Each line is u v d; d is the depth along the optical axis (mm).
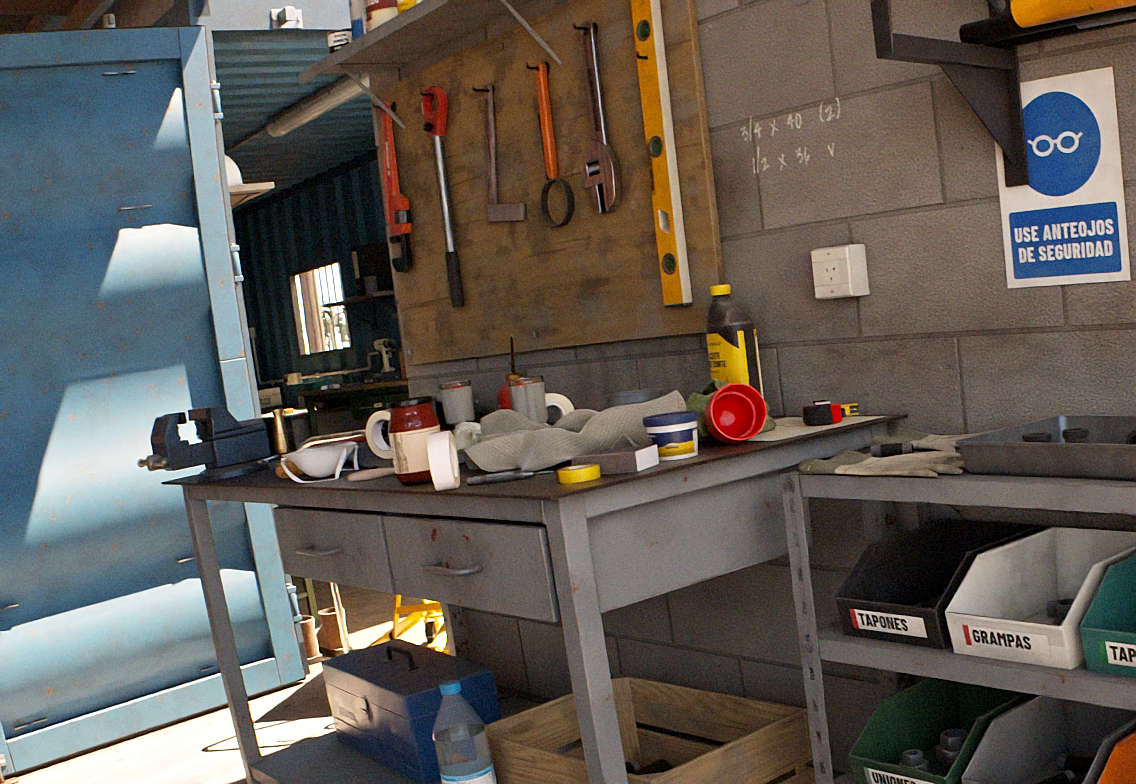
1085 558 1811
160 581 3767
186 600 3811
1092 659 1542
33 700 3451
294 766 2711
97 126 3372
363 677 2632
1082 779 1740
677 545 1803
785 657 2386
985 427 1936
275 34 3910
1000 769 1797
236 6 3726
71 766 3491
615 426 1818
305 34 3996
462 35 2574
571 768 2020
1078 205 1716
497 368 2798
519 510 1657
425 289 2887
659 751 2437
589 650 1646
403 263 2868
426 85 2682
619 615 2712
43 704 3483
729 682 2519
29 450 3394
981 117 1689
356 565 2041
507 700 3051
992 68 1689
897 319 1993
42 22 4560
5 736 3418
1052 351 1817
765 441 1851
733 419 1911
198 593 3840
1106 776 1619
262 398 9042
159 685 3796
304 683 4162
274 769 2702
